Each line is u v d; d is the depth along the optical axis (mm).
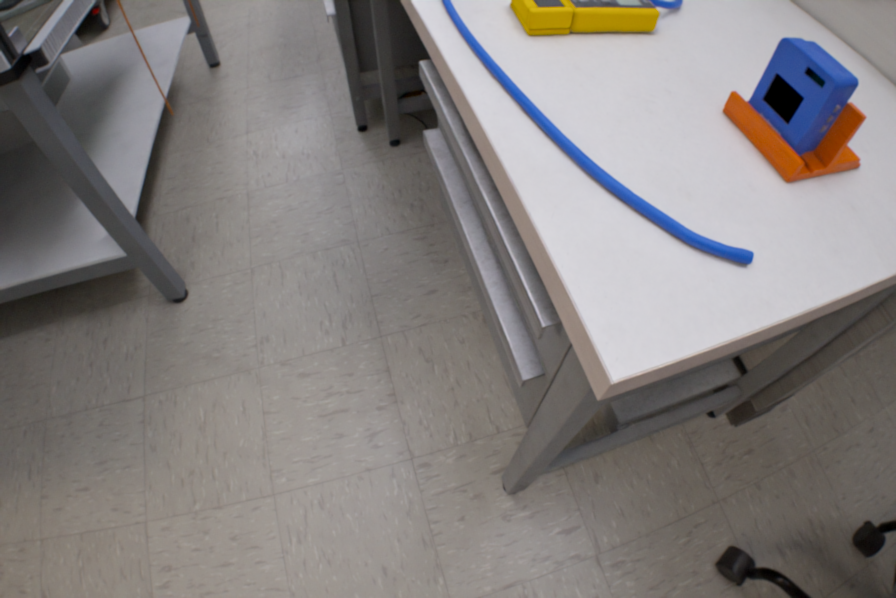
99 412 999
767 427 988
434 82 557
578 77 421
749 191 343
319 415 1014
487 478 944
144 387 1039
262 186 1394
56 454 936
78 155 749
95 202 827
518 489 863
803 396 1025
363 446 979
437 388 1051
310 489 927
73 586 782
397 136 1449
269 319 1144
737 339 273
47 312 1149
